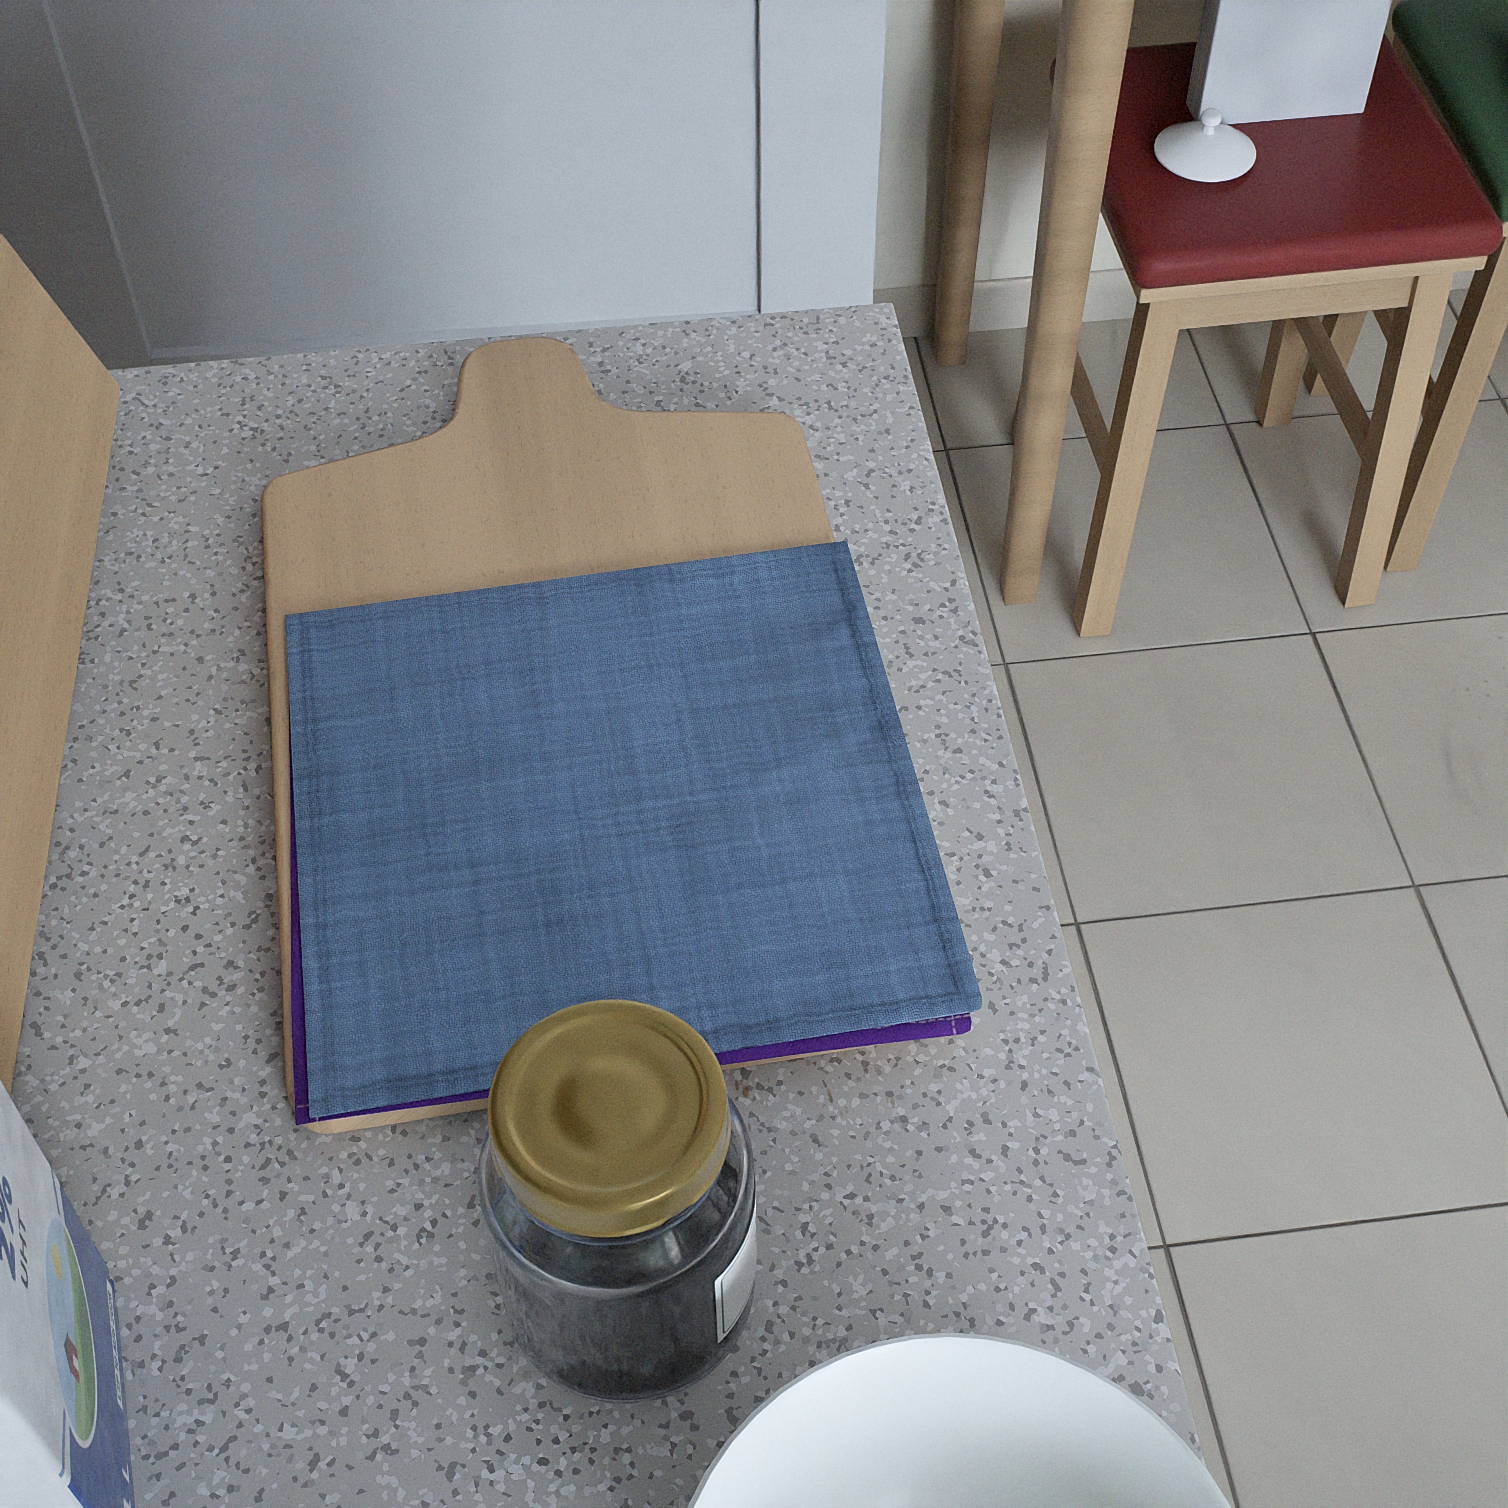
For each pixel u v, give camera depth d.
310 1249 0.596
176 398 0.832
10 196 1.728
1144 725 1.905
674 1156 0.494
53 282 1.800
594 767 0.685
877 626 0.751
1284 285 1.669
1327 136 1.726
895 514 0.788
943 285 2.144
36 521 0.717
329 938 0.642
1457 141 1.761
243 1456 0.557
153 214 1.772
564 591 0.737
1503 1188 1.604
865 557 0.773
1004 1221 0.600
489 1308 0.584
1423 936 1.754
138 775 0.708
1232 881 1.792
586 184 1.790
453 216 1.802
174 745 0.716
